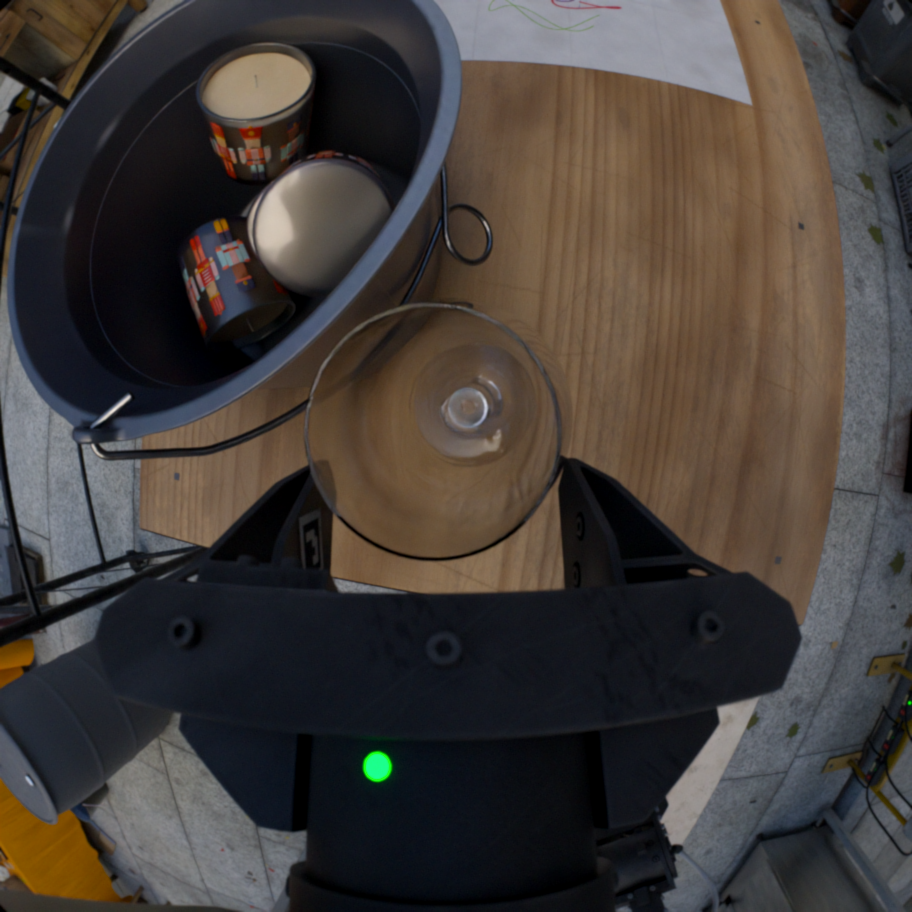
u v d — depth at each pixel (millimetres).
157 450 200
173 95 233
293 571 69
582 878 53
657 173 361
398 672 56
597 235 372
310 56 239
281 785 68
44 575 1470
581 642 58
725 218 357
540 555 395
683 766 70
